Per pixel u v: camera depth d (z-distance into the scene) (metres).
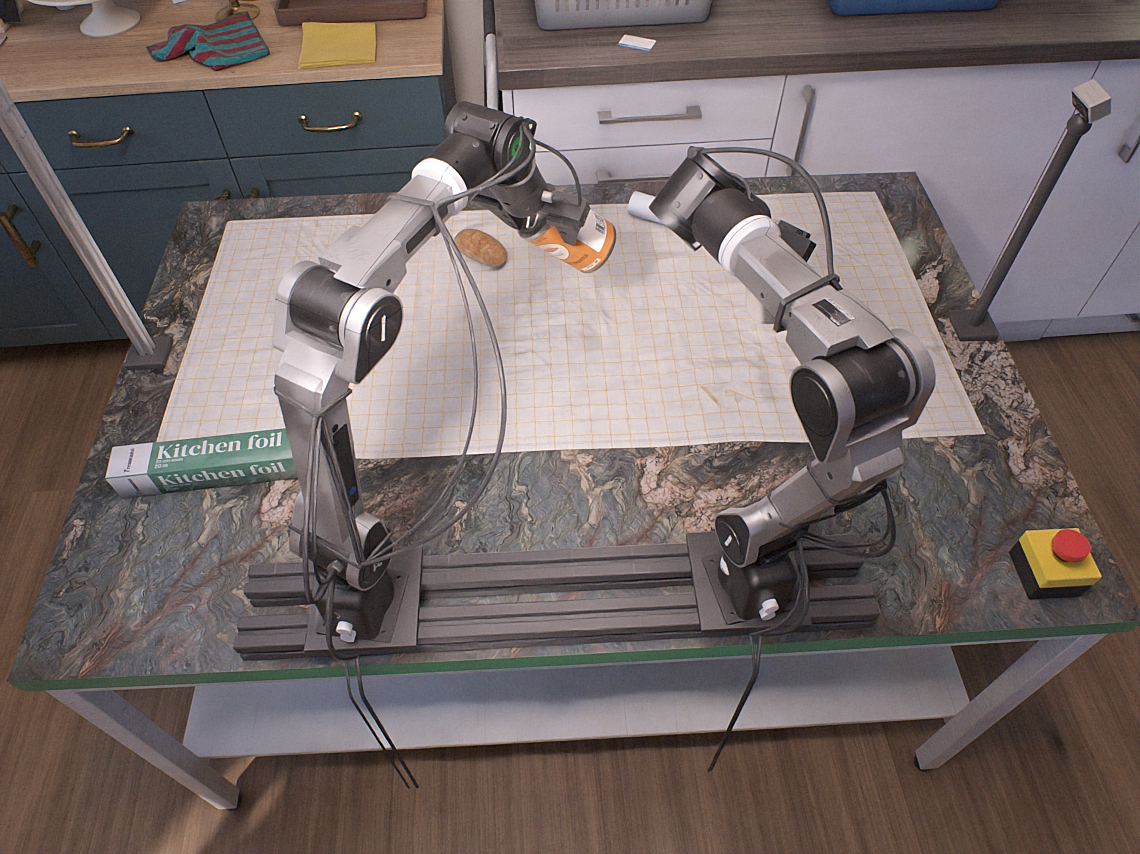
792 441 1.162
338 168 1.774
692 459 1.147
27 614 1.779
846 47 1.449
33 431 2.090
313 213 1.491
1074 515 1.083
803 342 0.646
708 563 0.991
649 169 1.625
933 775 1.553
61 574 1.048
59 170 1.719
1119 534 1.866
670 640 0.985
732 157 1.618
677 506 1.100
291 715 1.413
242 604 1.020
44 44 1.678
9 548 1.880
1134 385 2.137
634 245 1.424
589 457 1.151
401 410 1.206
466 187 0.774
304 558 0.680
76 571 1.051
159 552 1.066
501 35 1.488
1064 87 1.551
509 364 1.258
